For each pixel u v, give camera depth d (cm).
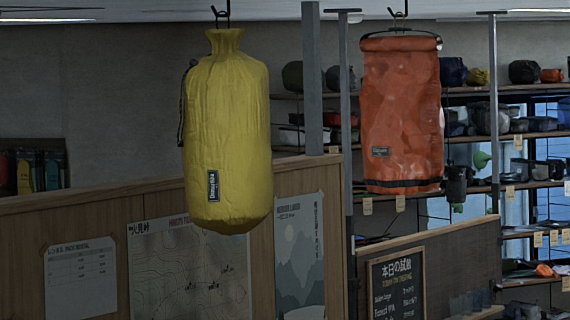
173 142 855.7
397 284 643.8
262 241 459.3
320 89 494.5
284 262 469.7
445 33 948.8
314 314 485.3
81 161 827.9
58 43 829.5
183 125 261.6
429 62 302.9
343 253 500.9
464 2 549.0
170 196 419.2
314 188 485.5
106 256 395.0
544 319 969.9
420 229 943.8
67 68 822.1
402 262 647.6
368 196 884.3
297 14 709.6
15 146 840.3
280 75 889.5
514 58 977.0
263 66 268.3
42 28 832.5
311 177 483.9
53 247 377.1
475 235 712.6
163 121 852.1
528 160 945.8
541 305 994.9
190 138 261.3
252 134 262.4
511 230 954.0
